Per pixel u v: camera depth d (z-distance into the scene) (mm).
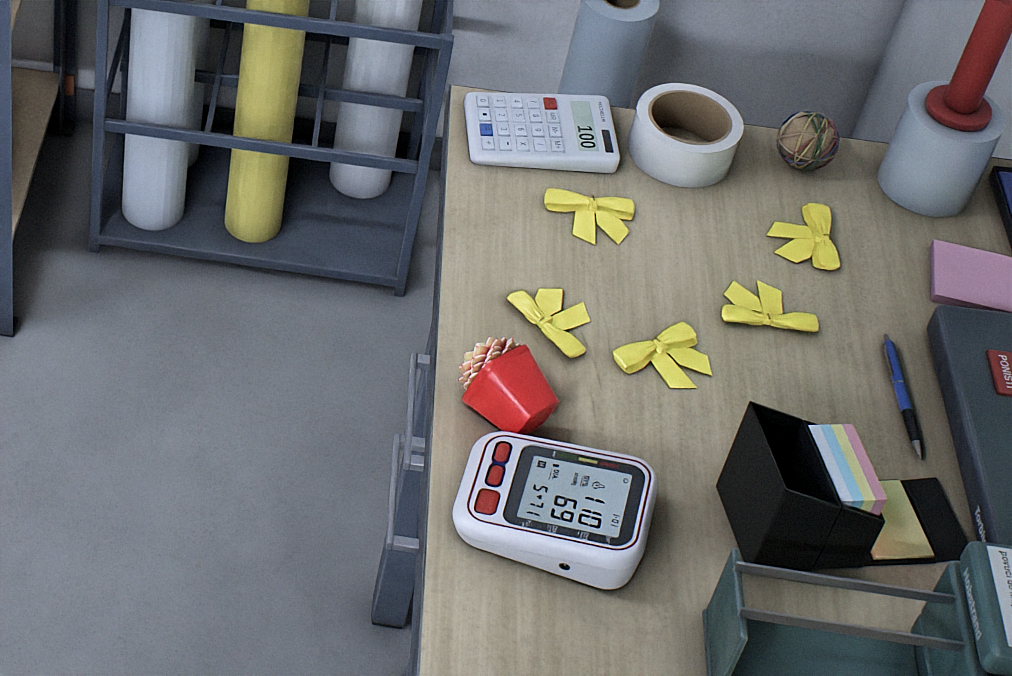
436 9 2872
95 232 2912
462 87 1924
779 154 1866
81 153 3116
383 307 2880
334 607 2466
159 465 2631
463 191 1805
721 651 1378
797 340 1676
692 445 1579
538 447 1529
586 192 1811
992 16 1685
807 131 1813
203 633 2428
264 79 2698
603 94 2733
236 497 2595
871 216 1803
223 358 2787
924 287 1733
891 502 1536
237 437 2675
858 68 2858
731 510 1515
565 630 1436
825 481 1455
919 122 1761
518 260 1737
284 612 2457
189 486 2606
